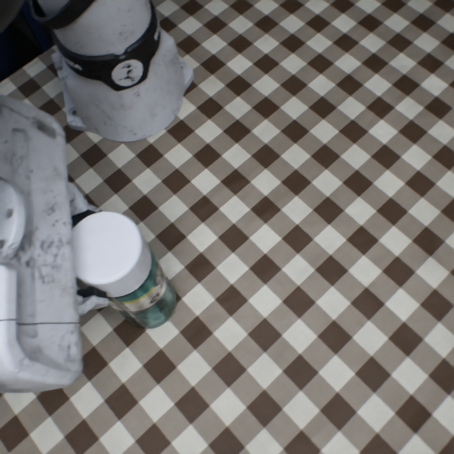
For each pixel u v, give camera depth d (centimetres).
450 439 44.9
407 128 59.0
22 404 48.7
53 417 48.0
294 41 65.7
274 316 50.7
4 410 48.6
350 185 56.3
